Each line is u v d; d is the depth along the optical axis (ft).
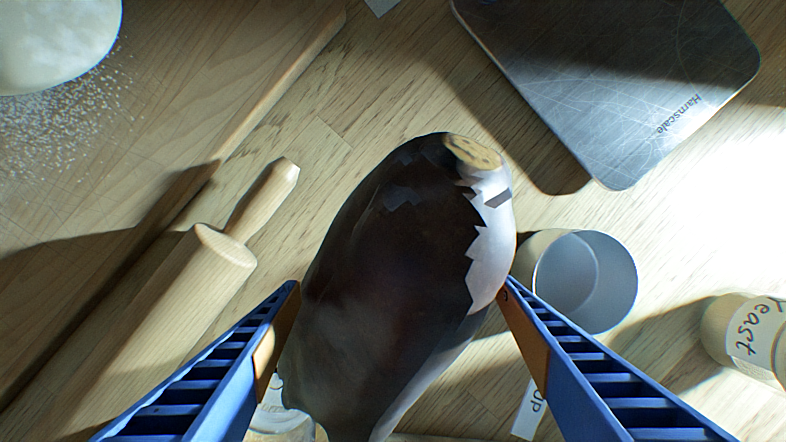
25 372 1.033
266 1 1.022
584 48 1.072
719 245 1.166
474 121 1.126
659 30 1.079
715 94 1.090
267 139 1.105
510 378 1.154
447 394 1.148
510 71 1.066
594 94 1.077
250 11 1.022
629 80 1.080
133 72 1.015
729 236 1.166
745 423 1.186
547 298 1.146
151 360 0.945
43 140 1.012
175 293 0.928
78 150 1.016
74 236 1.022
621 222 1.152
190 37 1.018
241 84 1.027
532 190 1.139
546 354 0.337
